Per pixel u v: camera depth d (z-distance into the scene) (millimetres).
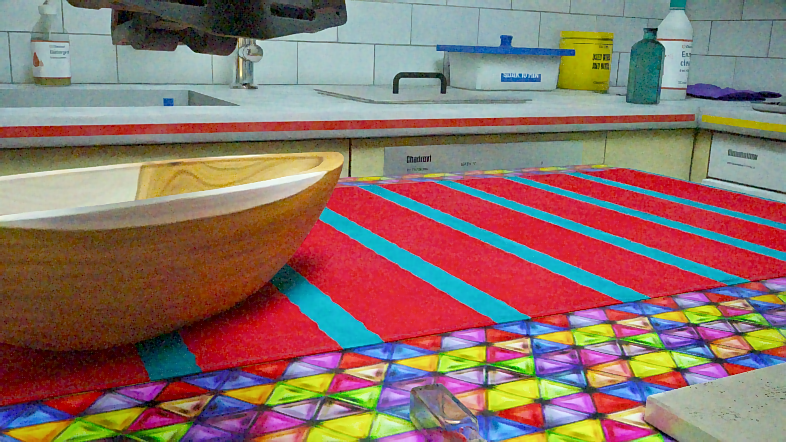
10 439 363
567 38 1995
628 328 536
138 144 1061
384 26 1854
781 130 1376
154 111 1068
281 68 1757
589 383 446
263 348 476
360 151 1218
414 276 634
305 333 503
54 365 442
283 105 1234
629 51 2238
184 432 375
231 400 410
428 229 795
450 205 916
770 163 1417
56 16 1517
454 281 624
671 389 442
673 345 508
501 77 1810
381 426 388
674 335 526
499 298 586
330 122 1164
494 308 564
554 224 837
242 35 366
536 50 1817
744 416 379
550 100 1570
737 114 1455
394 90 1486
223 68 1694
